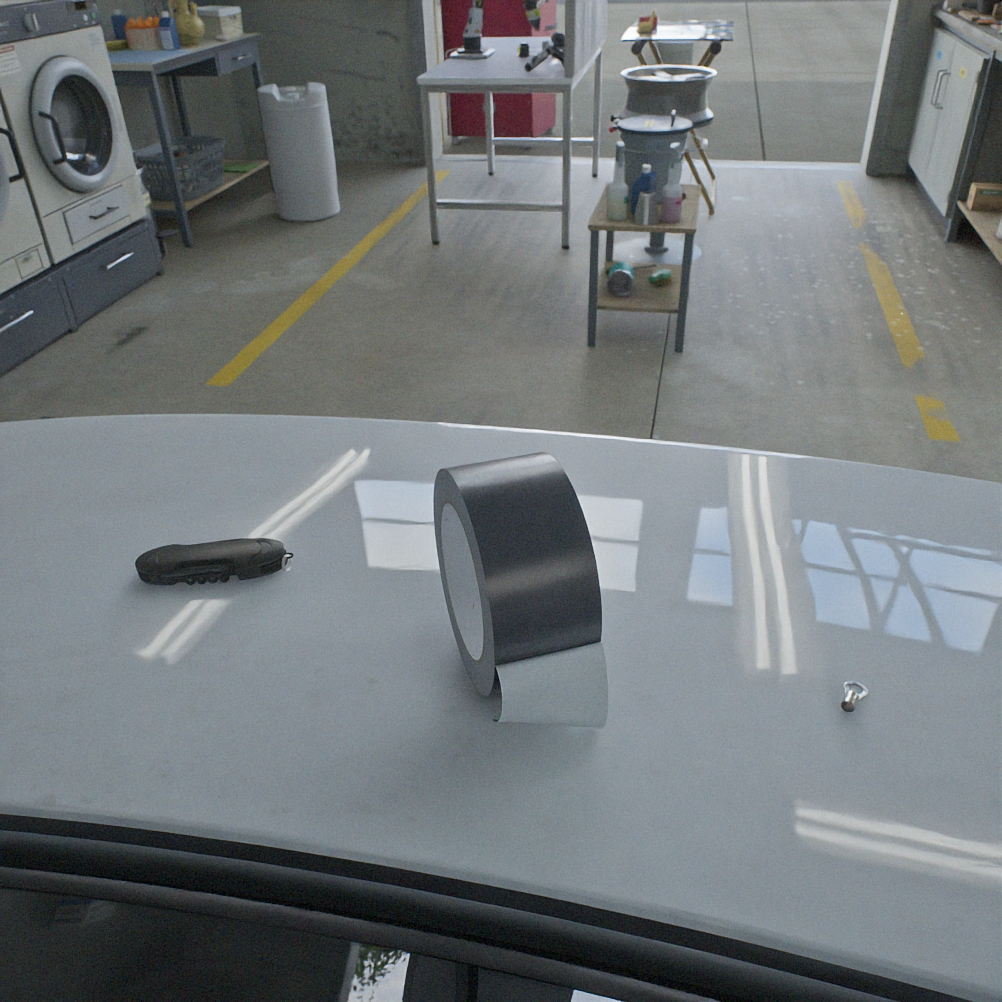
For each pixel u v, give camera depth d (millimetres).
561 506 393
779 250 4295
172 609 509
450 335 3547
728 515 580
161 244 4398
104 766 412
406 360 3362
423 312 3758
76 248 3653
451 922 398
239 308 3854
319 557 547
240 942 334
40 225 3459
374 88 5787
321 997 308
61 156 3453
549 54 4107
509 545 381
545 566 382
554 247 4425
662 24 4805
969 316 3564
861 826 376
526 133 6193
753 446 2764
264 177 5764
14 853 426
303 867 443
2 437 727
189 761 412
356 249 4483
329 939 338
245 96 5991
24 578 543
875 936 335
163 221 4991
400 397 3108
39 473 663
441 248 4460
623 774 400
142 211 4060
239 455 668
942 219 4573
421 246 4495
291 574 533
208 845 456
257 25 5725
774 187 5232
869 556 540
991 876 356
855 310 3648
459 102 6249
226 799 394
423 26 5515
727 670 455
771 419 2904
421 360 3358
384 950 334
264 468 648
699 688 444
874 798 388
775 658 463
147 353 3481
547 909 421
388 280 4095
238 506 602
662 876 357
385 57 5669
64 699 450
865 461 2673
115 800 395
